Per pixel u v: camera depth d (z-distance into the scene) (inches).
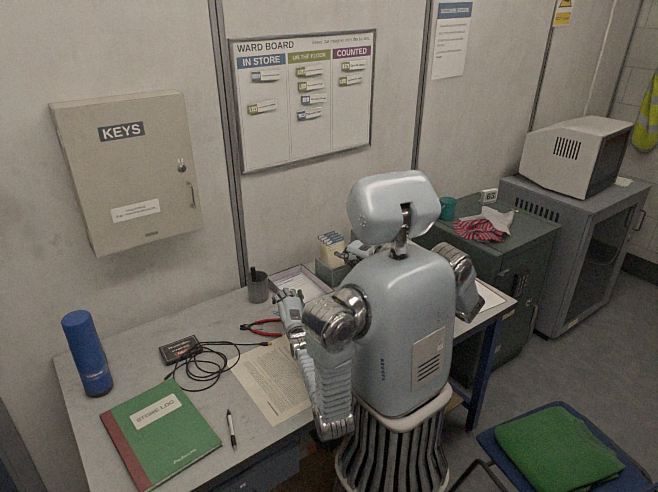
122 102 49.95
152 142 53.50
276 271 77.38
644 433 85.55
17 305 55.46
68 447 67.57
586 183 90.39
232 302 69.91
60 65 48.33
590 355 103.19
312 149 70.89
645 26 111.94
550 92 103.55
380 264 40.22
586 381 96.52
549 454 58.48
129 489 44.34
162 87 55.08
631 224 103.06
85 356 50.81
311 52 64.12
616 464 58.38
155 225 57.81
